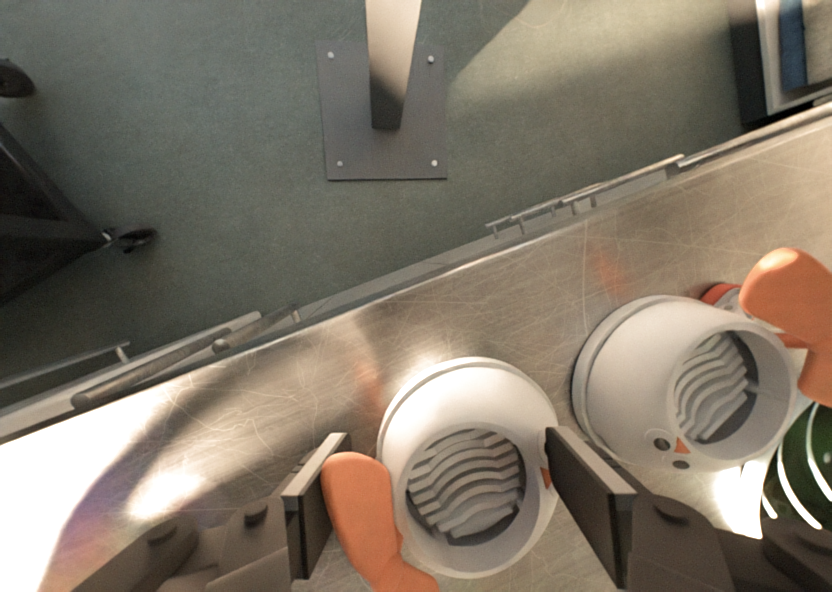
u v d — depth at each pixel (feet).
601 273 0.408
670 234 0.414
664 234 0.412
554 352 0.418
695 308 0.368
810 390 0.361
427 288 0.377
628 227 0.403
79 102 2.694
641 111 3.448
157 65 2.731
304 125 2.980
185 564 0.187
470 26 3.048
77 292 2.935
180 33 2.717
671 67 3.414
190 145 2.869
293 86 2.912
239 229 3.049
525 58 3.174
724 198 0.417
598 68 3.299
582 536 0.479
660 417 0.345
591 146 3.431
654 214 0.405
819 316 0.308
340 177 3.065
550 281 0.400
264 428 0.377
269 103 2.906
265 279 3.163
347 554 0.259
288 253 3.153
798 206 0.436
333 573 0.425
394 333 0.381
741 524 0.526
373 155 3.076
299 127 2.977
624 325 0.392
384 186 3.181
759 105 3.436
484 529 0.404
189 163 2.892
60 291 2.913
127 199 2.868
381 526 0.285
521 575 0.474
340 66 2.903
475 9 3.030
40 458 0.345
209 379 0.357
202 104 2.829
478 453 0.372
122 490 0.364
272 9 2.787
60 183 2.772
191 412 0.361
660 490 0.487
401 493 0.310
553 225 0.458
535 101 3.261
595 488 0.219
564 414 0.437
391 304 0.374
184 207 2.947
